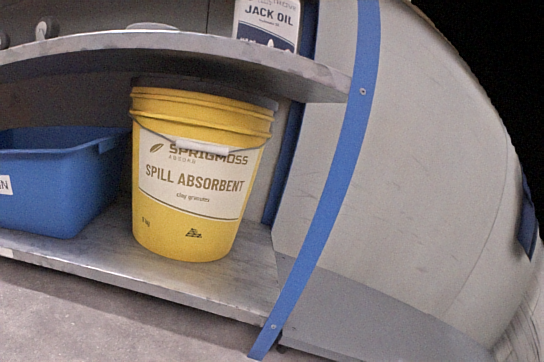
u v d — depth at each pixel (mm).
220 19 416
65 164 475
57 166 478
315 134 546
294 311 570
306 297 611
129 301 661
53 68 461
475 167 268
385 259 663
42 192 535
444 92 203
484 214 323
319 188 641
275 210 734
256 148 407
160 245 576
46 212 573
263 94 533
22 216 604
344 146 246
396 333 537
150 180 492
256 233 722
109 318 618
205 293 513
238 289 530
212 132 379
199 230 524
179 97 348
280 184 679
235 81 475
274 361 553
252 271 580
